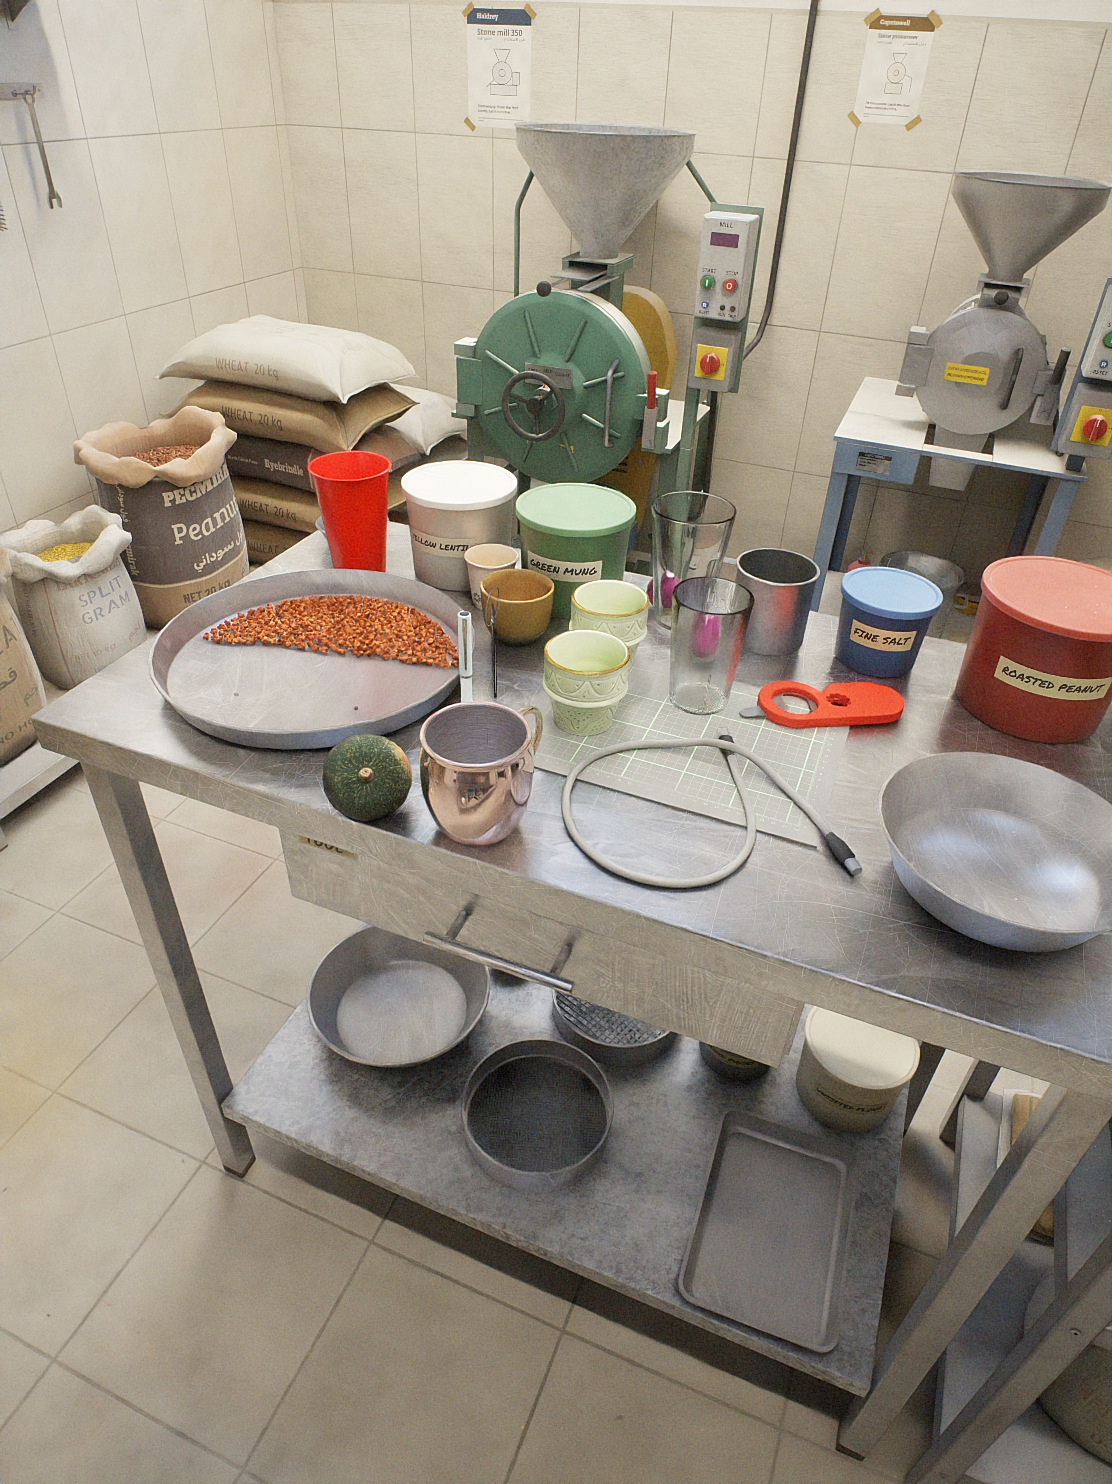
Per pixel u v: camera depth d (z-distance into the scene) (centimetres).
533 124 229.2
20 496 228.2
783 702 93.3
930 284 238.8
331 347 237.4
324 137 277.0
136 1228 133.2
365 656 98.7
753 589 98.5
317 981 138.1
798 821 79.5
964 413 207.3
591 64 240.3
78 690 91.8
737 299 205.0
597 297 225.0
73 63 210.8
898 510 273.4
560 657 89.4
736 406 274.8
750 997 75.7
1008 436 215.1
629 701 93.4
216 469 229.9
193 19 238.0
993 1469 102.6
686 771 84.5
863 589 97.4
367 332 307.1
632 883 73.2
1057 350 236.0
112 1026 160.5
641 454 278.6
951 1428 100.3
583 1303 127.5
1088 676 85.4
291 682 94.2
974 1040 64.8
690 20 227.0
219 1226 133.9
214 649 98.8
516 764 71.1
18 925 177.9
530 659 99.6
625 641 93.6
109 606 217.6
